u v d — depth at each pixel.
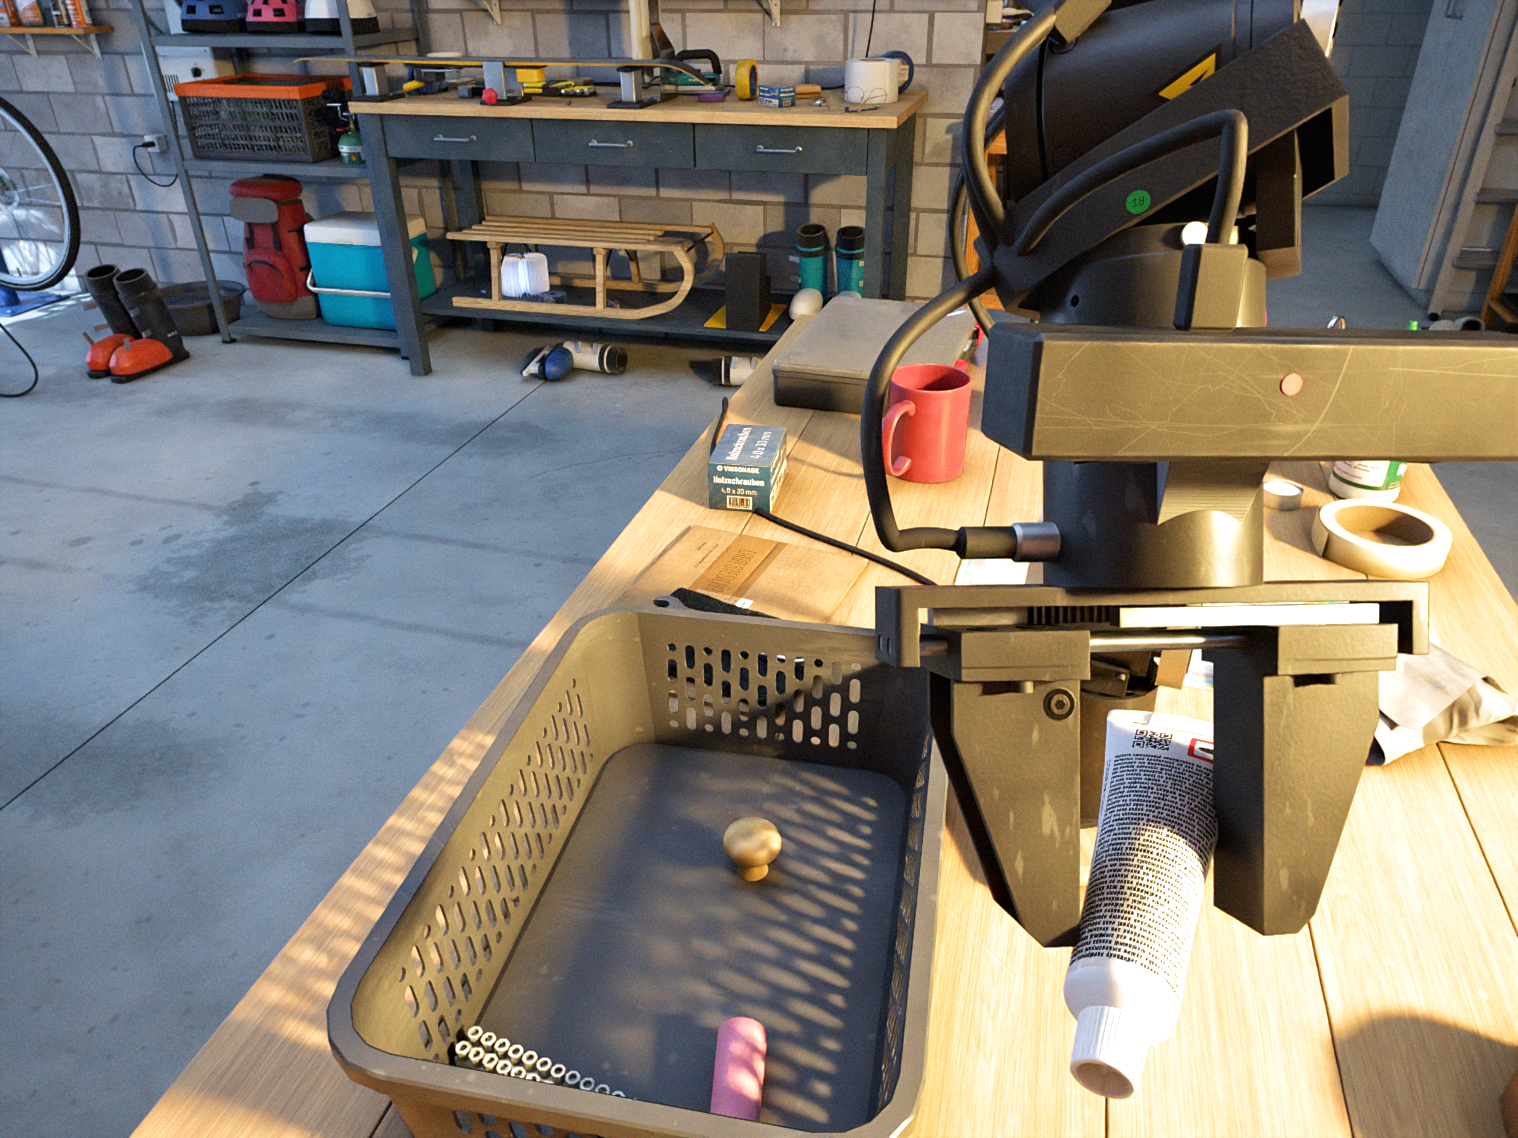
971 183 0.283
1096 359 0.215
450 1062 0.510
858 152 2.907
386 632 2.265
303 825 1.766
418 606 2.353
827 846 0.634
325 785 1.850
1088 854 0.611
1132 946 0.270
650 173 3.682
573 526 2.673
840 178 3.521
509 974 0.557
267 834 1.749
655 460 3.013
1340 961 0.564
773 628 0.666
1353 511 0.966
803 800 0.668
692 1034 0.525
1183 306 0.229
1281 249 0.265
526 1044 0.521
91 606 2.367
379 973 0.452
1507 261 3.832
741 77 3.065
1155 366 0.217
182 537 2.643
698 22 3.404
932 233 3.529
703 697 0.697
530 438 3.158
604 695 0.693
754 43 3.390
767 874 0.615
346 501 2.807
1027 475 1.084
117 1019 1.447
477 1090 0.396
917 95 3.194
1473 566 0.918
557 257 3.926
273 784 1.854
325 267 3.771
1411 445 0.230
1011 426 0.227
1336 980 0.553
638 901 0.599
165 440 3.172
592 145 3.053
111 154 4.217
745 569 0.918
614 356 3.571
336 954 0.574
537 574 2.469
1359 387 0.224
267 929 1.578
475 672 2.136
